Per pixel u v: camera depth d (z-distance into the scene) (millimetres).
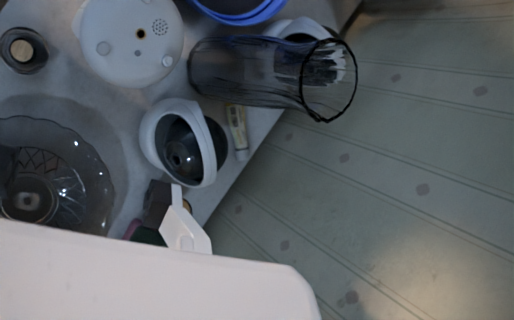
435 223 289
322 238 366
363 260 321
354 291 312
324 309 324
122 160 389
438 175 307
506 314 220
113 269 101
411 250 293
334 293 325
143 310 96
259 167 494
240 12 394
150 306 98
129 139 384
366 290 305
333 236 358
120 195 403
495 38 325
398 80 393
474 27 350
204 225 517
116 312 91
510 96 288
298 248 381
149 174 415
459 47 352
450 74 345
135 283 101
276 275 133
